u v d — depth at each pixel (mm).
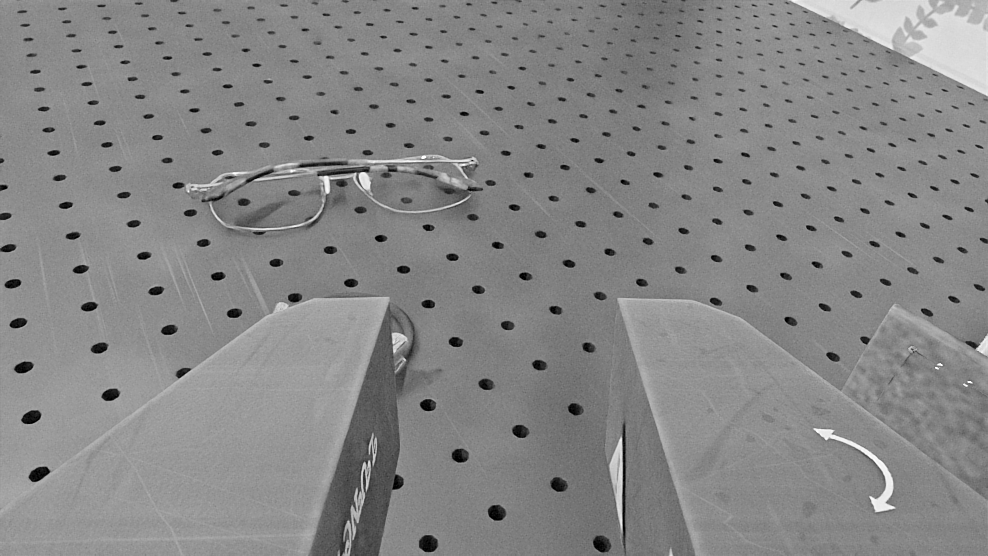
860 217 419
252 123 413
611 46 578
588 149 439
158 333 278
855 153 485
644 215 389
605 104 491
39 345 266
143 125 394
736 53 605
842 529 58
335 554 65
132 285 297
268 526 58
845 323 340
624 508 89
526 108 471
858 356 322
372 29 540
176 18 511
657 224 384
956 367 112
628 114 484
